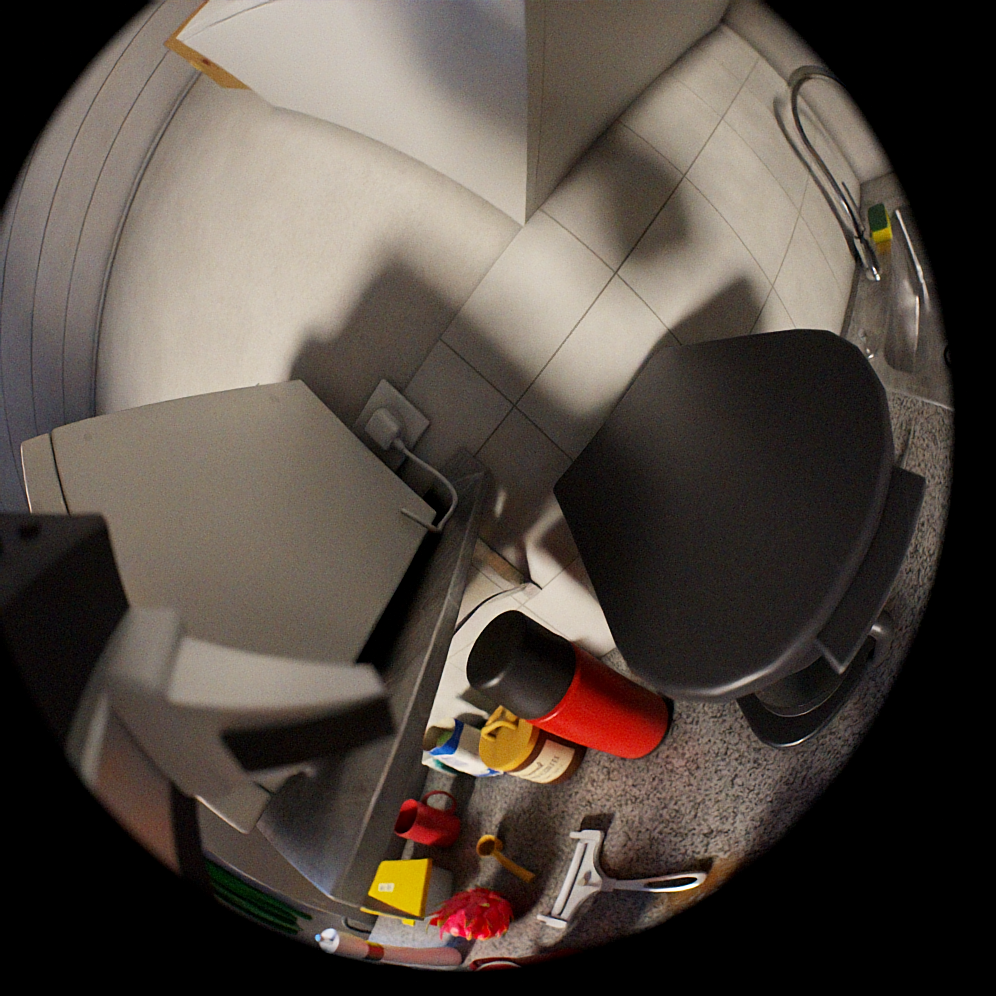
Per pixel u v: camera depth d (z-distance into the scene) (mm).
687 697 55
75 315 460
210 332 445
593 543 165
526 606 404
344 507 263
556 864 111
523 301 328
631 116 239
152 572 97
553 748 257
